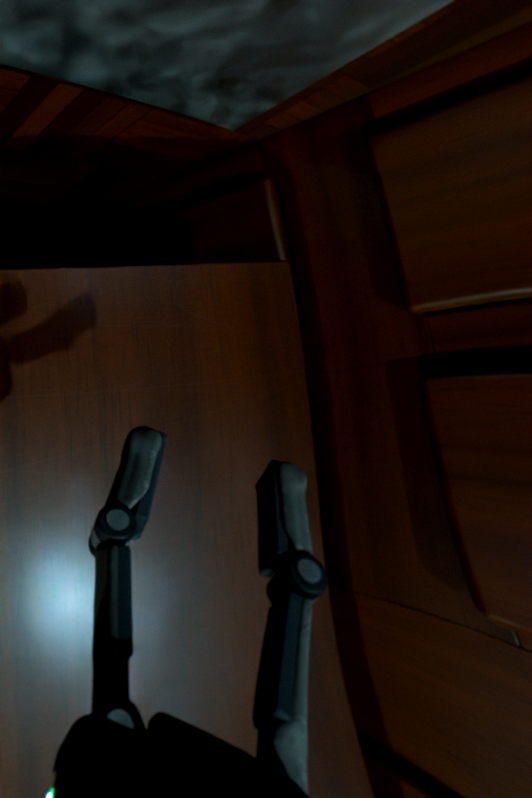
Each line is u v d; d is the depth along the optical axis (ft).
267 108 1.302
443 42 1.078
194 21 0.969
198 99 1.263
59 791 0.252
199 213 1.708
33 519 0.963
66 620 0.903
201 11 0.938
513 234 0.949
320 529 0.988
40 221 2.345
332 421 1.280
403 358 1.151
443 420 1.007
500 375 0.938
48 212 2.232
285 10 0.922
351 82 1.262
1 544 0.942
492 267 0.972
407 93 1.213
